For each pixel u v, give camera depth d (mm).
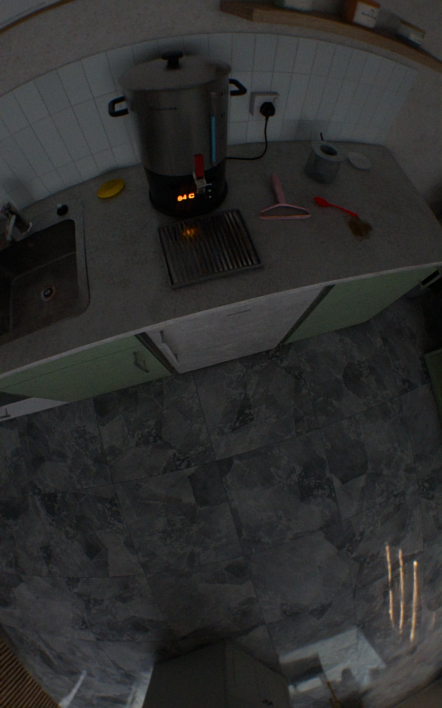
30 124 469
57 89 402
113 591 1277
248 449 1457
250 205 725
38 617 1189
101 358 848
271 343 1370
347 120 694
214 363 1469
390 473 1400
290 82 538
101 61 370
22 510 1378
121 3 210
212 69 330
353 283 789
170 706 662
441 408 1367
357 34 234
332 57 424
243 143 789
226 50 415
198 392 1522
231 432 1477
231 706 592
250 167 760
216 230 689
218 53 423
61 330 658
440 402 1371
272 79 527
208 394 1519
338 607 1218
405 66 384
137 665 1122
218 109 410
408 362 1533
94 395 1403
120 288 677
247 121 692
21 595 1228
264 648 1164
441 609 1101
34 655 1070
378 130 730
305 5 201
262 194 734
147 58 402
